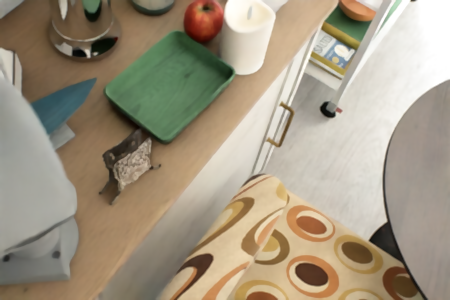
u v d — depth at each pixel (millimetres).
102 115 784
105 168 743
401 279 1070
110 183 733
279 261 1054
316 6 939
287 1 937
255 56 812
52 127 712
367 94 1818
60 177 251
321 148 1693
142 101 799
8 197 240
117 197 714
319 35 1679
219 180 1105
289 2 937
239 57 810
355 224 1577
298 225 1100
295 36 900
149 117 786
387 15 1784
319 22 923
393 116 1785
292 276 1040
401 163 1050
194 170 757
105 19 789
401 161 1052
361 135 1733
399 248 962
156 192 734
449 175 1048
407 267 947
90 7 746
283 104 1168
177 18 891
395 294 1048
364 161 1687
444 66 1917
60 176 251
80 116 779
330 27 1680
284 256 1060
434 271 947
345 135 1727
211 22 826
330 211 1589
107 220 707
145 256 908
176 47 854
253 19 787
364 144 1718
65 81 806
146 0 851
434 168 1052
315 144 1698
